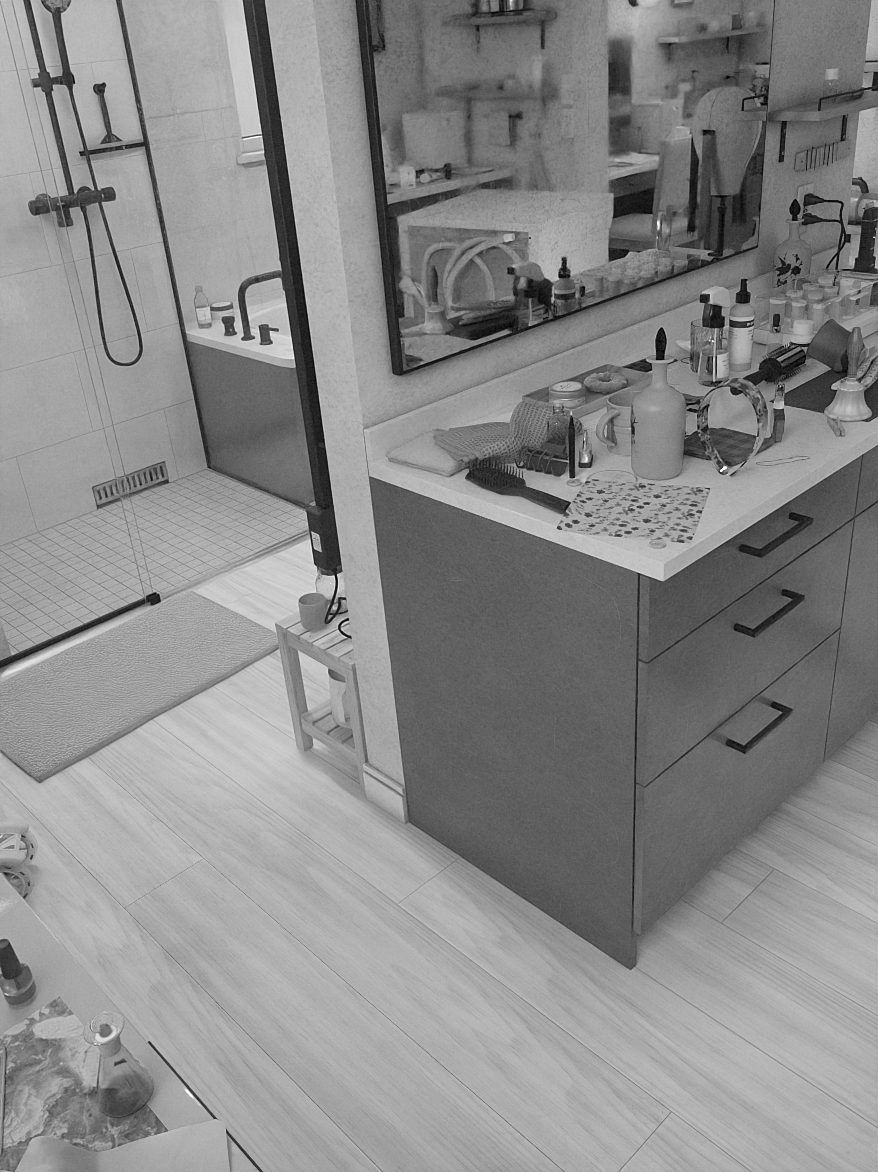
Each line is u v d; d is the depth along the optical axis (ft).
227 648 9.874
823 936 6.423
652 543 5.015
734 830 6.591
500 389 6.805
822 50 8.292
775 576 5.896
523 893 6.850
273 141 5.879
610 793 5.791
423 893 6.989
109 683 9.505
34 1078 3.109
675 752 5.699
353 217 5.653
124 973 6.586
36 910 7.123
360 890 7.057
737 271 8.408
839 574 6.514
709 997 6.099
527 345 6.935
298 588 10.881
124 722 8.908
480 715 6.418
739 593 5.653
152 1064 3.124
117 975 6.577
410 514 6.142
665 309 7.886
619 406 5.870
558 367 7.143
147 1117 2.968
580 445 6.208
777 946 6.383
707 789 6.128
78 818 7.932
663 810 5.812
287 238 6.134
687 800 5.986
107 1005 3.327
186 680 9.412
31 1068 3.140
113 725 8.881
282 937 6.747
